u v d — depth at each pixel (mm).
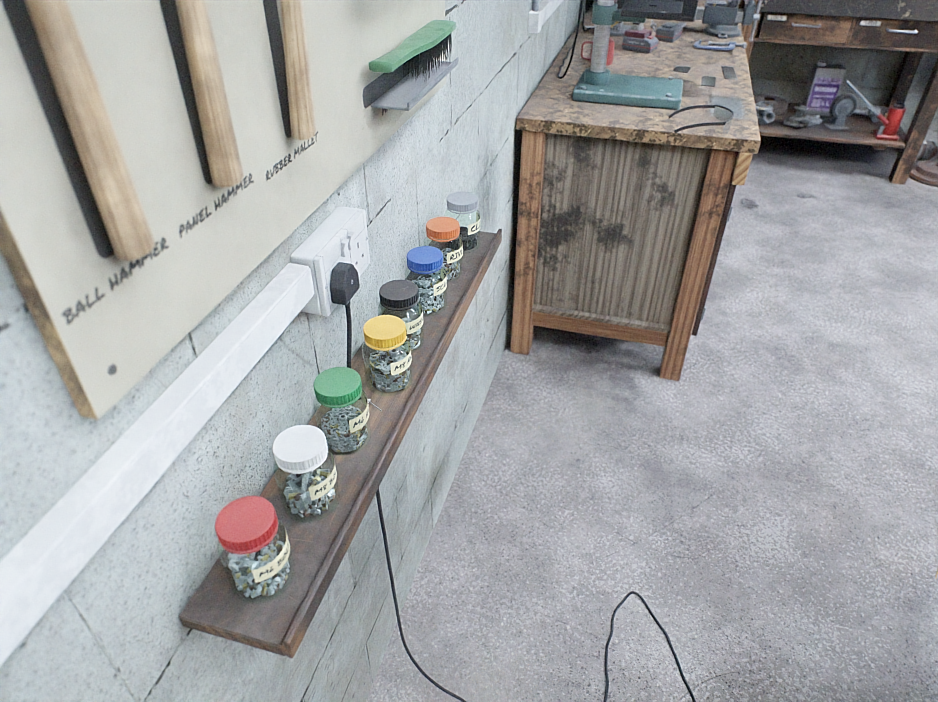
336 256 873
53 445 531
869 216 3459
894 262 3091
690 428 2234
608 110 2047
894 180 3767
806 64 4107
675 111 1979
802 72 4138
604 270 2268
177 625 741
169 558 705
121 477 566
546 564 1820
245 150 676
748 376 2446
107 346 539
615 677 1578
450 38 1112
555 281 2347
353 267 876
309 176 813
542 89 2212
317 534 816
